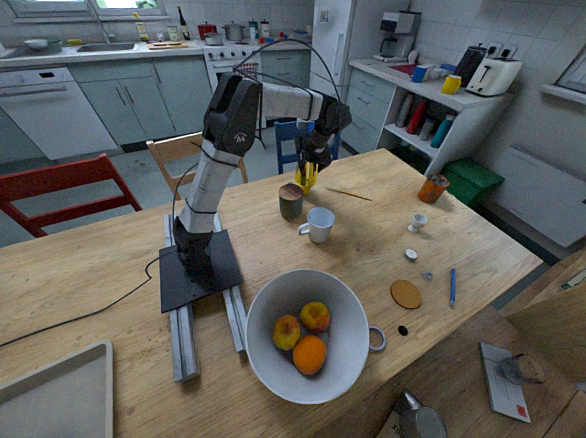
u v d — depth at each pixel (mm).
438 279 626
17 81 1602
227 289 537
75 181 839
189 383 438
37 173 770
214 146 380
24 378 406
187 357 435
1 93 1606
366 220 776
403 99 1776
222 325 517
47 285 563
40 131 1856
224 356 474
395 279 621
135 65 1861
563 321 822
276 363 447
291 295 538
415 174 990
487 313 861
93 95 1867
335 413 417
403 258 671
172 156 993
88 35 1958
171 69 1992
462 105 1262
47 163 2088
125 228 705
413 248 699
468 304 578
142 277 591
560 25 1185
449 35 1682
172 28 2096
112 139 2144
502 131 1581
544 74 1303
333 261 653
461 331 810
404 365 476
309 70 2572
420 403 645
